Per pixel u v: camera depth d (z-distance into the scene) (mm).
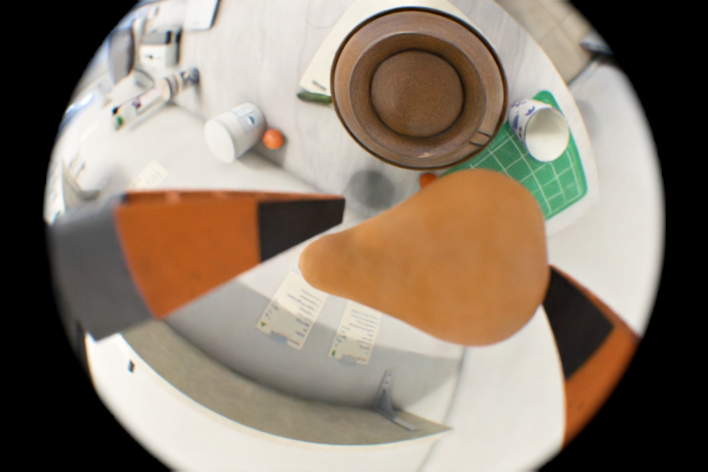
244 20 154
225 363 211
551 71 85
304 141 388
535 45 70
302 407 192
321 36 191
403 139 195
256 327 280
